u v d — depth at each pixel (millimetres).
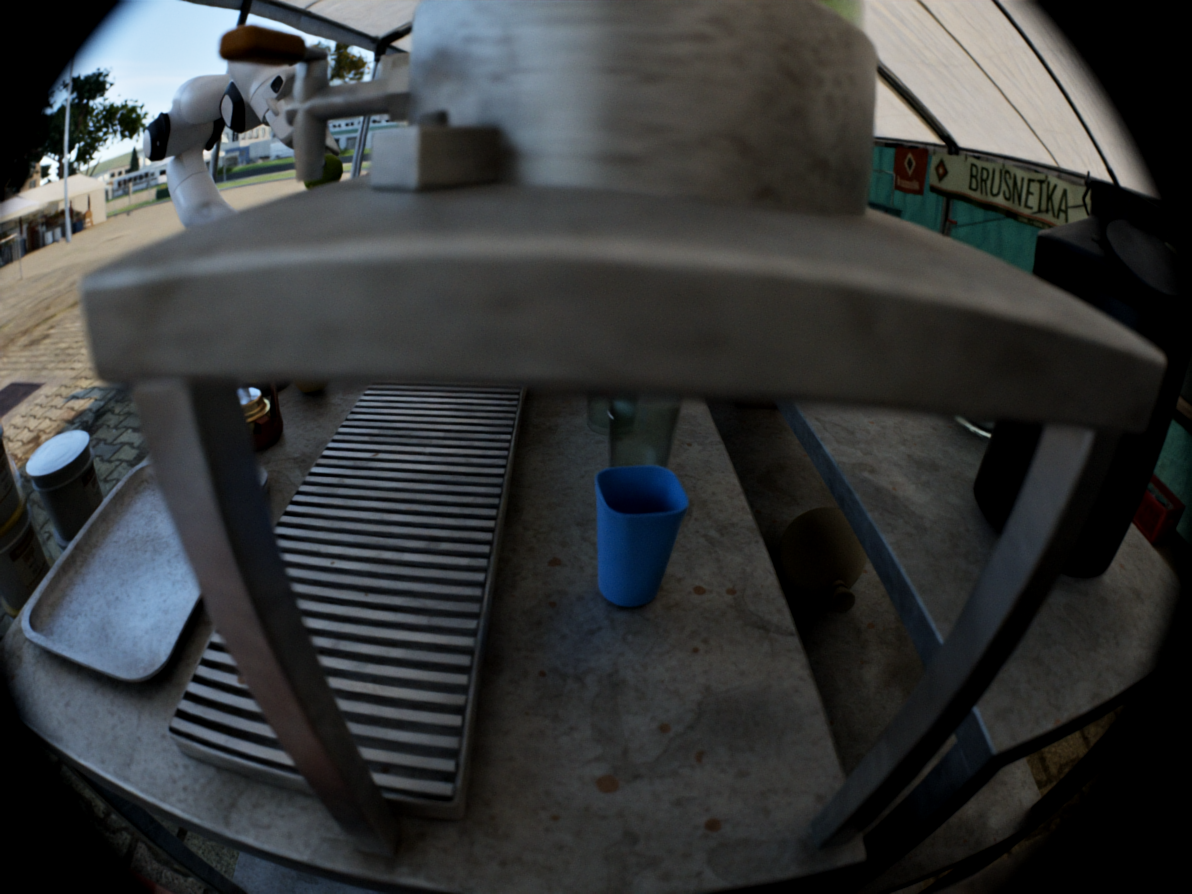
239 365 103
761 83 164
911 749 199
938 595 351
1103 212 289
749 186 182
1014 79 1985
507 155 188
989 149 3100
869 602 841
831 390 107
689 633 433
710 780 314
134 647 339
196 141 929
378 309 99
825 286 97
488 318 100
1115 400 107
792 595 863
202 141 948
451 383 106
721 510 581
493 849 266
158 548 449
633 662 406
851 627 794
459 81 187
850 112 185
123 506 494
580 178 183
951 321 99
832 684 698
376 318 100
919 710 201
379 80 254
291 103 250
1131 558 360
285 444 646
